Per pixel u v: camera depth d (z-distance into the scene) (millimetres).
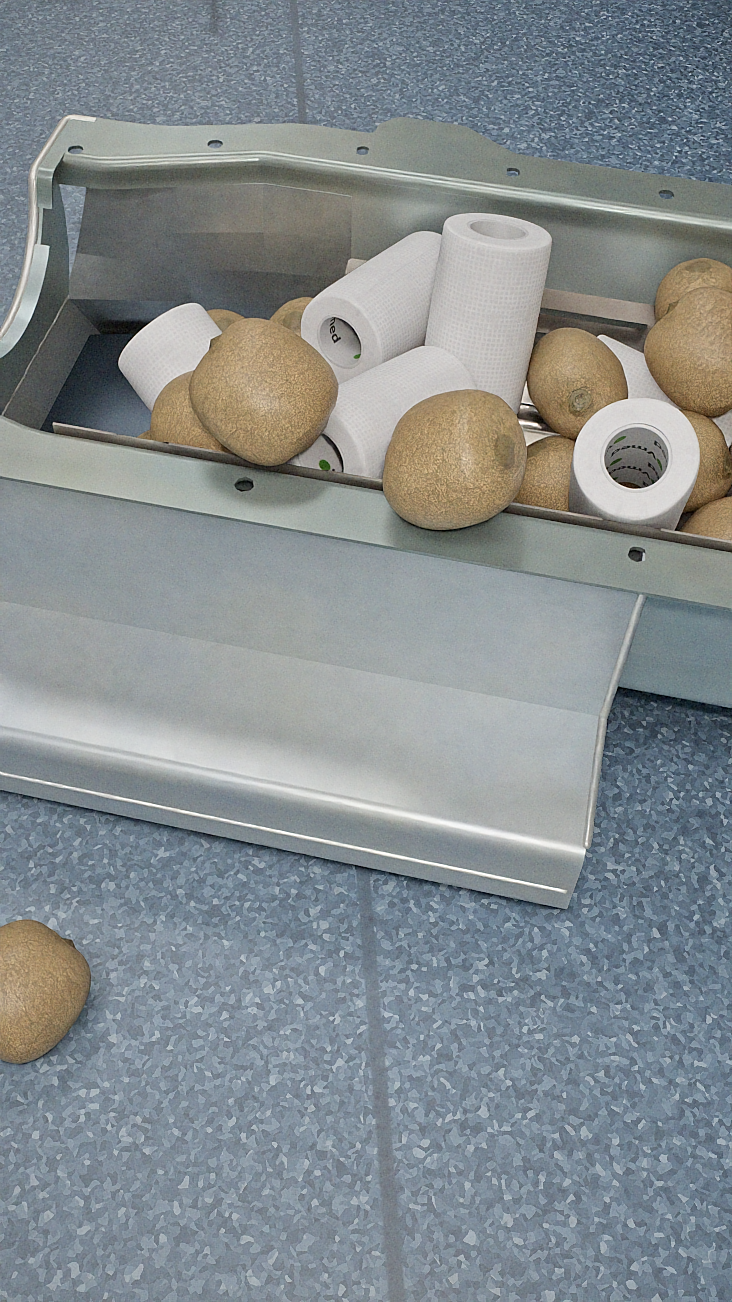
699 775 559
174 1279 438
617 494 438
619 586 426
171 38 910
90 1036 487
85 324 640
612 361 516
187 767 480
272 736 488
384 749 485
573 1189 457
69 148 570
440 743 487
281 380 430
